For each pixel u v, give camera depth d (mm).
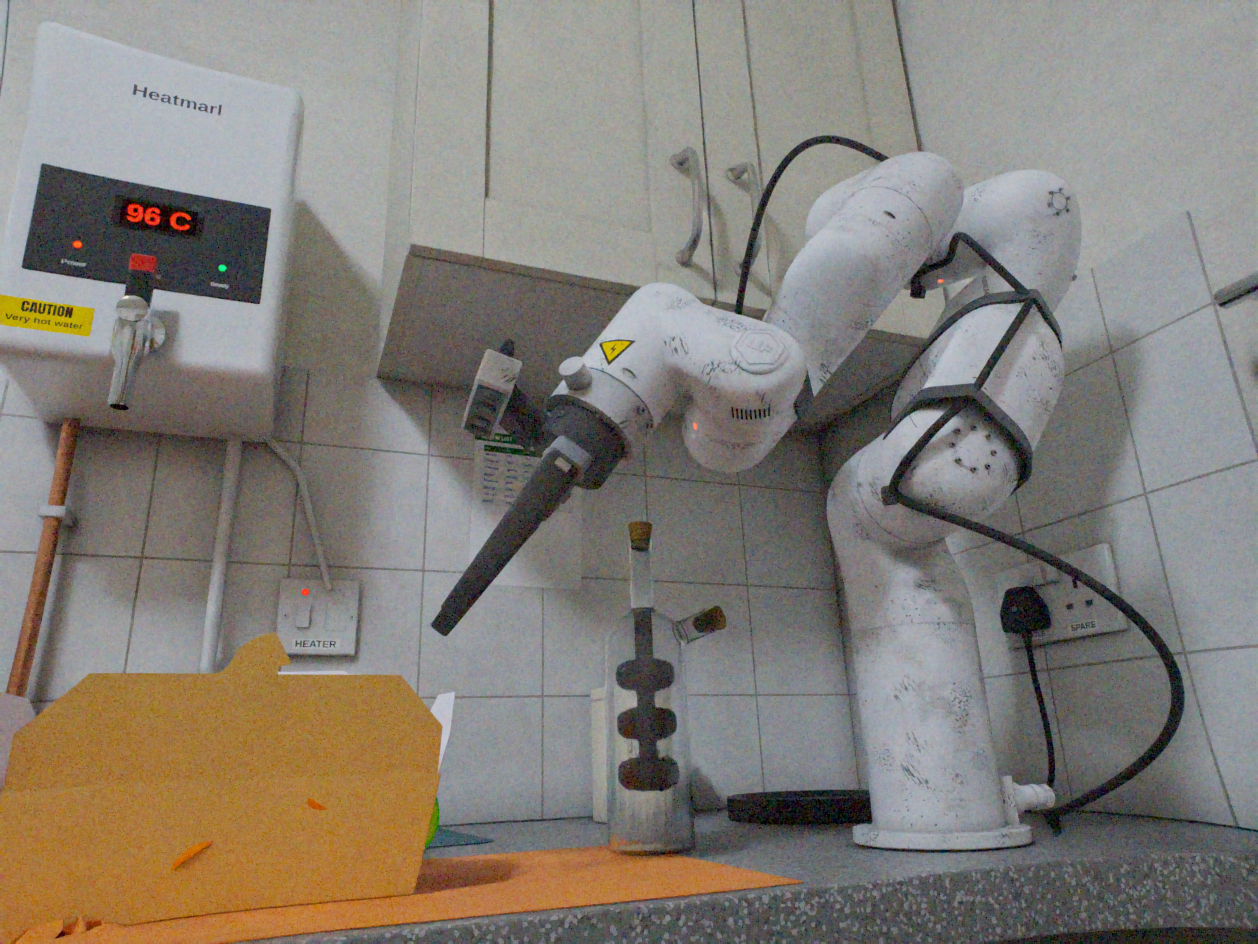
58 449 873
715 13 1053
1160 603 767
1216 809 713
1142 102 839
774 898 429
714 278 924
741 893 428
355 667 947
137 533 907
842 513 686
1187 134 794
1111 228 856
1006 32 1017
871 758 626
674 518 1159
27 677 806
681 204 934
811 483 1266
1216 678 717
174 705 421
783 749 1113
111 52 864
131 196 823
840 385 1133
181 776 419
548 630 1043
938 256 797
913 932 452
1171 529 763
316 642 931
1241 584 705
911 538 644
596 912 395
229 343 817
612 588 1092
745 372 569
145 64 874
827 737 1143
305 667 928
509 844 712
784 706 1133
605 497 1129
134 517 910
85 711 406
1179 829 671
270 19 1171
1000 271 665
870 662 635
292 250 995
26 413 903
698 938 408
